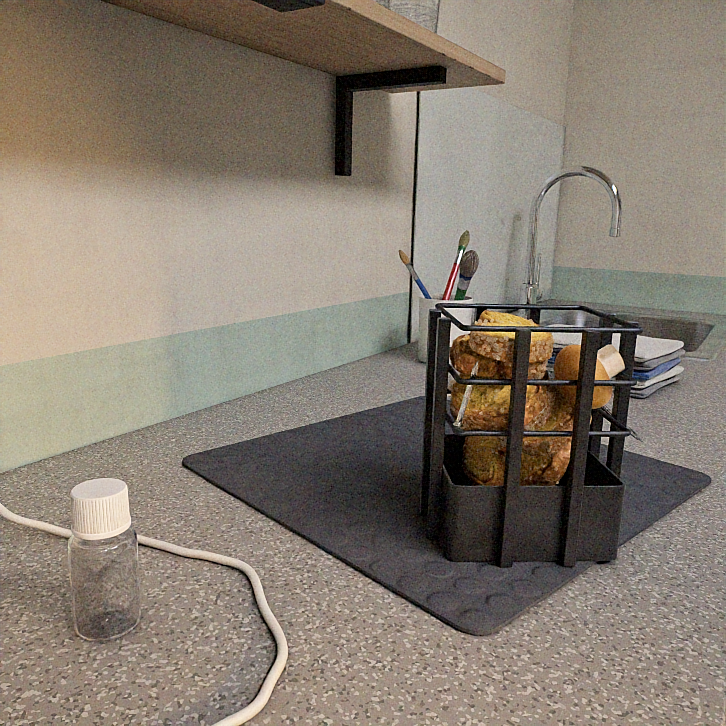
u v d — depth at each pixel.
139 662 0.365
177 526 0.522
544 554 0.473
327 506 0.555
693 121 1.730
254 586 0.433
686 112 1.736
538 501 0.464
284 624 0.402
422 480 0.533
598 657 0.379
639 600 0.436
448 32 1.247
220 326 0.843
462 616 0.408
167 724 0.322
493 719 0.330
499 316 0.485
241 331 0.878
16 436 0.632
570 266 1.967
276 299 0.930
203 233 0.797
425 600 0.424
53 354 0.652
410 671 0.363
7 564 0.461
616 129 1.834
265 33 0.737
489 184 1.486
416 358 1.144
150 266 0.737
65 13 0.615
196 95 0.759
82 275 0.667
